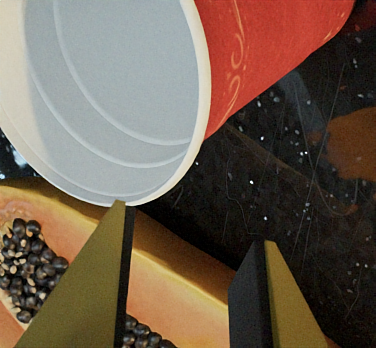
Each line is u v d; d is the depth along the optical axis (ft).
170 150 0.705
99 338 0.364
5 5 0.706
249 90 0.679
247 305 0.450
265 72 0.688
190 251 1.021
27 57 0.734
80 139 0.733
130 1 0.815
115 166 0.709
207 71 0.555
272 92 0.967
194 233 1.137
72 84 0.762
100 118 0.757
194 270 0.971
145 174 0.680
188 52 0.857
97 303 0.383
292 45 0.716
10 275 1.135
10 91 0.726
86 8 0.773
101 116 0.759
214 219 1.103
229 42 0.603
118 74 0.794
